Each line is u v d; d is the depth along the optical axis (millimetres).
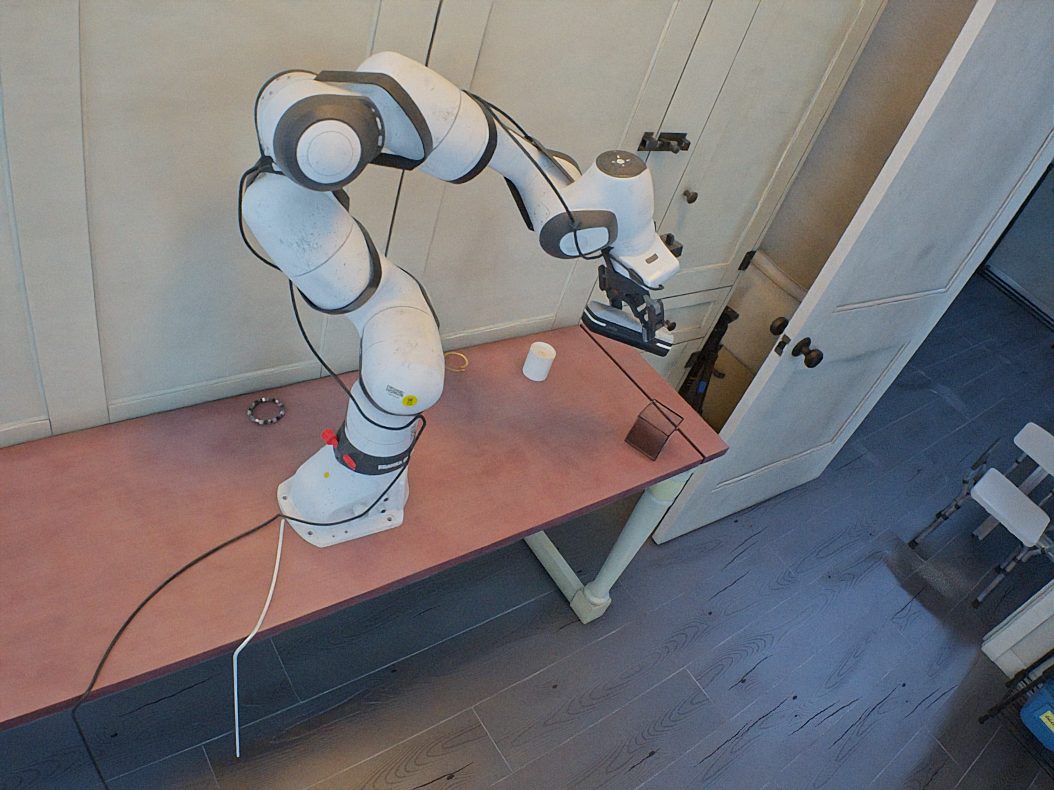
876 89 2350
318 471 1139
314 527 1142
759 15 1399
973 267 2184
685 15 1293
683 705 1954
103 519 1048
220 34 875
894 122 2329
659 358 2179
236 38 891
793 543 2553
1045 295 5131
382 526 1185
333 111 730
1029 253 5164
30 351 1012
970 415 3642
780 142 1770
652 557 2324
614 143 1441
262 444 1248
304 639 1790
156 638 944
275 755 1559
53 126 820
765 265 2693
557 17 1153
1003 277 5358
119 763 1434
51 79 781
